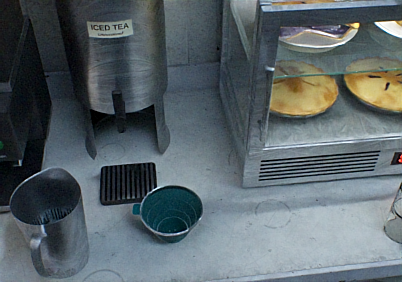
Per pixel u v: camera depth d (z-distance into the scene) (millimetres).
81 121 1425
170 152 1341
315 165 1215
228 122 1375
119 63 1067
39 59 1316
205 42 1454
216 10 1390
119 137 1380
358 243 1139
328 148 1145
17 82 1080
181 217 1164
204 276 1067
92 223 1163
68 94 1490
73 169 1287
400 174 1301
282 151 1131
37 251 912
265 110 981
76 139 1370
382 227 1174
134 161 1313
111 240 1129
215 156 1334
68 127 1405
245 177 1209
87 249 1065
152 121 1432
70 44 1069
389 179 1287
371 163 1239
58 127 1404
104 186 1221
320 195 1242
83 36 1028
